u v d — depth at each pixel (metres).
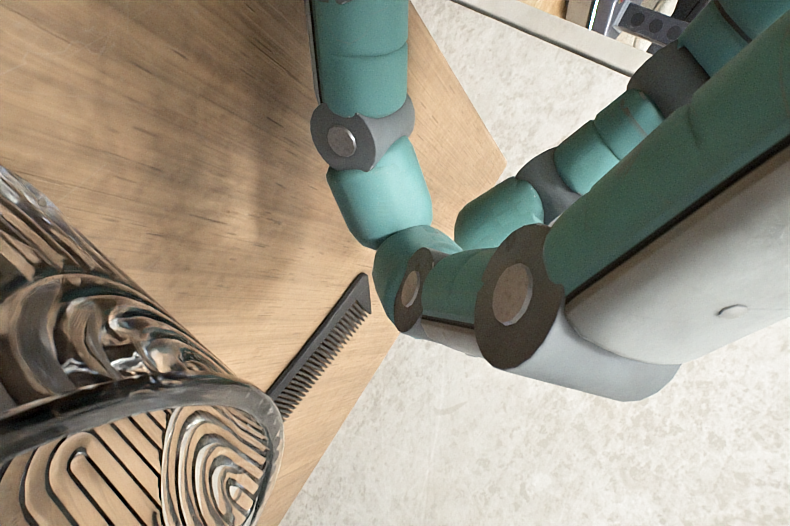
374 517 0.401
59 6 0.077
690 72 0.103
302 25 0.115
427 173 0.210
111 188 0.100
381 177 0.104
